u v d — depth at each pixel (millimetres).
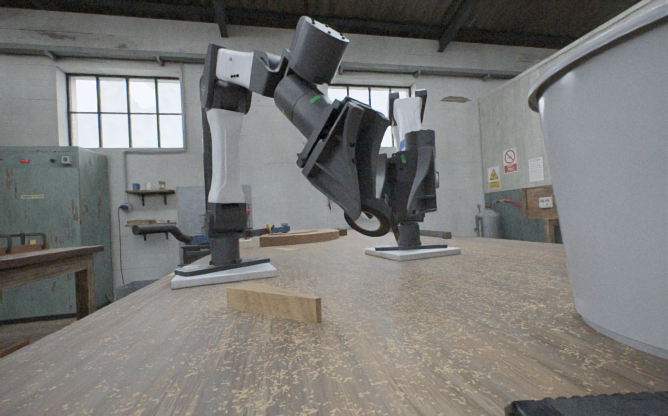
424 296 413
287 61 389
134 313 405
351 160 320
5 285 1459
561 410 122
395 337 281
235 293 398
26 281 1581
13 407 201
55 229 3099
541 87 296
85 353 282
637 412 118
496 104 4445
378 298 415
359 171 362
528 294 396
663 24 192
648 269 217
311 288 495
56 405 200
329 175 344
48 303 3073
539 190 3221
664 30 192
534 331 278
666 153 199
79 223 3144
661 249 208
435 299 396
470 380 204
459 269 589
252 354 261
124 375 236
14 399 210
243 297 390
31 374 246
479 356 236
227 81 565
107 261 3603
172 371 238
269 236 1370
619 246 232
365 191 356
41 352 290
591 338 257
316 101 356
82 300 2071
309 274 620
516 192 4159
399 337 281
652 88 201
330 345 271
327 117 321
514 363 223
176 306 429
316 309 329
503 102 4308
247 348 274
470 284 466
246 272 594
